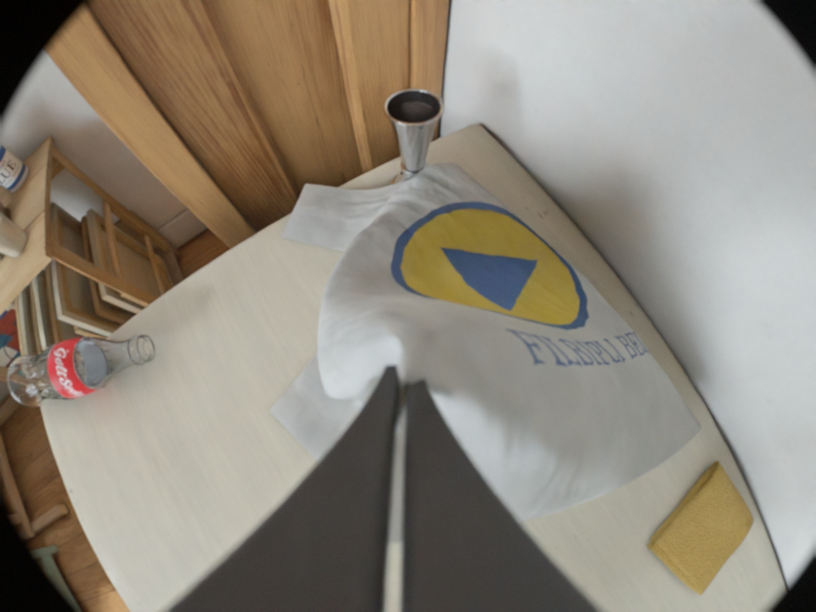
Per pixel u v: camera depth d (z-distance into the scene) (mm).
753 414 205
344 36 231
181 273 1148
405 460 60
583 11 157
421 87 322
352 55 252
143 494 221
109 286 662
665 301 250
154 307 265
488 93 290
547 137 265
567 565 216
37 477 932
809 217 113
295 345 259
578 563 216
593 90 196
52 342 683
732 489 217
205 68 188
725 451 237
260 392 249
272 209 369
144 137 196
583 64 188
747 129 122
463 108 339
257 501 226
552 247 285
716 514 211
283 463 235
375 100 314
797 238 125
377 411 72
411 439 64
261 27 191
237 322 263
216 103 219
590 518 226
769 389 183
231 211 323
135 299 762
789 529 186
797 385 157
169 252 1158
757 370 188
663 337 272
